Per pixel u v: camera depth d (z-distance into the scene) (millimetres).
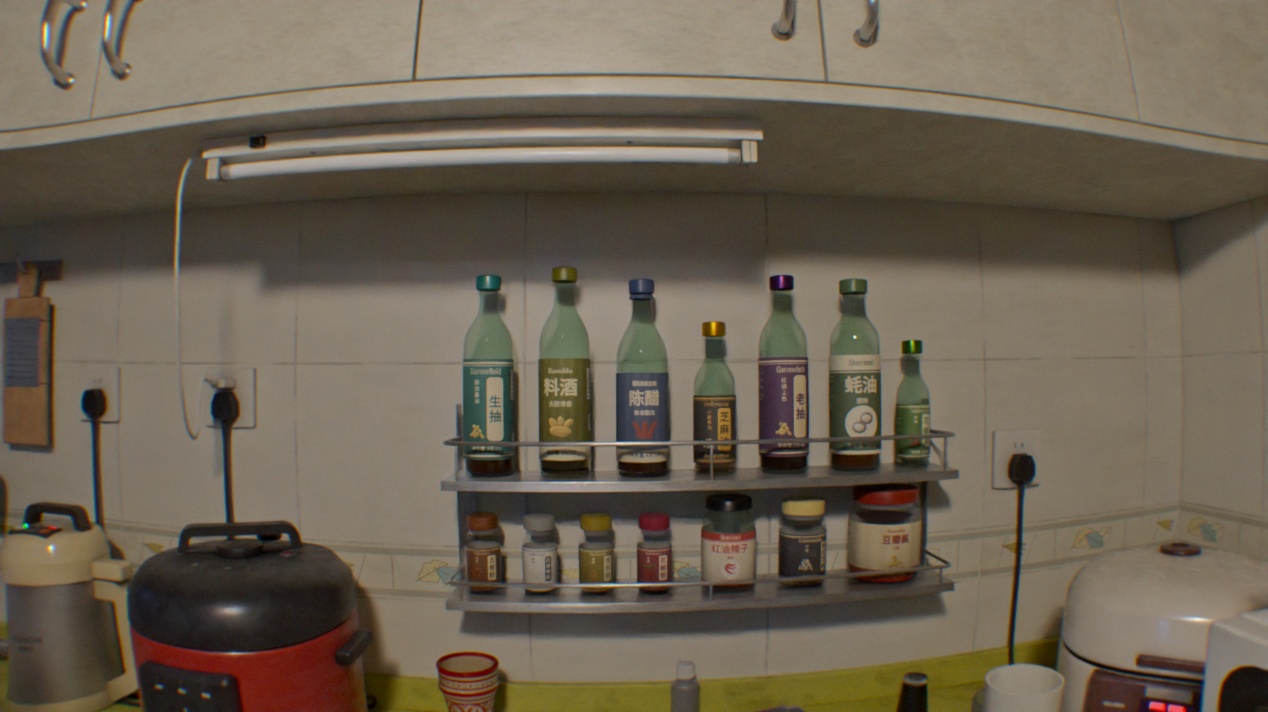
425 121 666
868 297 969
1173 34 655
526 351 948
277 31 613
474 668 859
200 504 917
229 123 621
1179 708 516
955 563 957
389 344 940
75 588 736
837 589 851
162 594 603
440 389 940
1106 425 977
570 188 938
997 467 957
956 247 979
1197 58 656
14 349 875
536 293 952
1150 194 849
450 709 801
